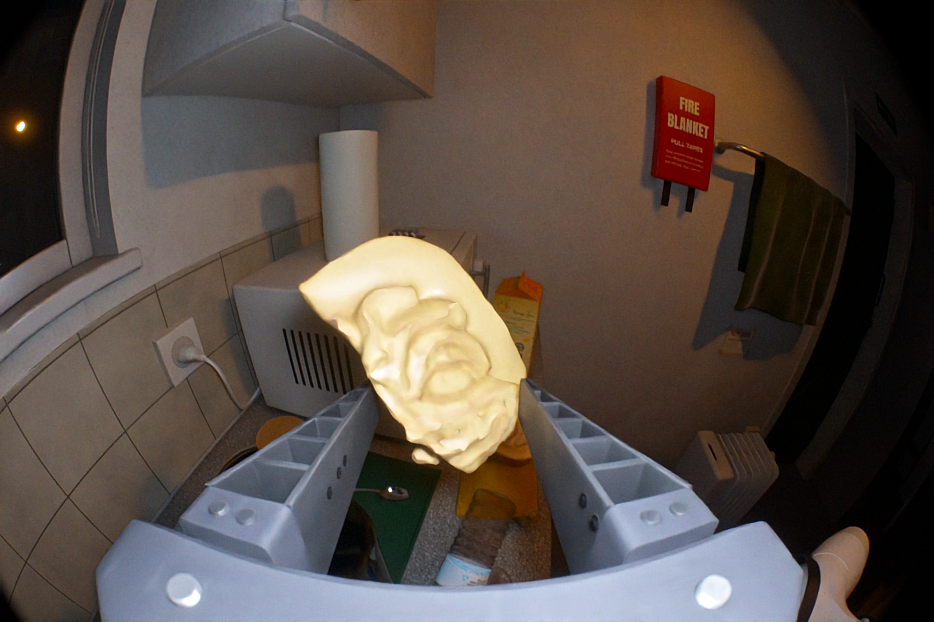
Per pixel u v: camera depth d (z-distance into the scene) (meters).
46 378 0.162
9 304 0.127
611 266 0.853
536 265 0.898
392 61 0.404
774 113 0.485
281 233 0.652
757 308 0.716
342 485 0.086
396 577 0.332
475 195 0.841
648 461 0.068
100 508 0.214
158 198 0.329
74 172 0.211
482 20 0.602
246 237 0.553
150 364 0.350
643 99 0.619
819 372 0.930
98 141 0.204
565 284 0.906
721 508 0.767
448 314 0.135
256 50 0.242
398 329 0.121
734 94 0.516
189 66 0.214
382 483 0.467
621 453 0.078
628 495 0.071
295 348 0.489
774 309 0.676
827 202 0.457
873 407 0.616
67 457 0.178
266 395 0.565
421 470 0.495
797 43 0.286
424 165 0.825
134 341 0.318
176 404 0.403
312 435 0.095
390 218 0.913
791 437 1.118
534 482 0.474
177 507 0.350
